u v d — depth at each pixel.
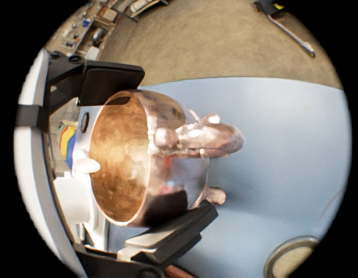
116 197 0.111
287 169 0.087
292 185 0.083
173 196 0.064
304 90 0.082
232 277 0.092
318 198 0.068
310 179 0.075
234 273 0.092
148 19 2.118
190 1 1.529
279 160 0.092
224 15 1.174
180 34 1.517
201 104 0.136
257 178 0.100
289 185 0.084
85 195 0.225
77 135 0.356
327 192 0.064
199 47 1.324
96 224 0.222
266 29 0.907
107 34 3.306
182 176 0.065
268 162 0.097
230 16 1.130
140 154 0.140
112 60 2.648
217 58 1.192
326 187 0.065
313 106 0.077
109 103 0.094
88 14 2.721
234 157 0.113
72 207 0.195
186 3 1.571
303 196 0.076
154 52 1.753
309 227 0.066
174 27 1.610
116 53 2.604
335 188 0.059
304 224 0.070
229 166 0.114
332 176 0.063
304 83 0.081
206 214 0.062
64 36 2.443
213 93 0.129
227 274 0.096
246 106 0.111
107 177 0.117
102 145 0.117
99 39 3.221
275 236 0.082
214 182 0.120
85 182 0.239
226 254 0.102
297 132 0.085
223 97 0.123
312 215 0.068
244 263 0.090
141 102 0.066
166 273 0.121
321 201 0.065
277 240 0.080
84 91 0.071
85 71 0.061
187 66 1.383
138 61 1.952
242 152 0.109
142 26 2.180
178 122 0.069
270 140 0.097
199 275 0.111
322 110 0.072
